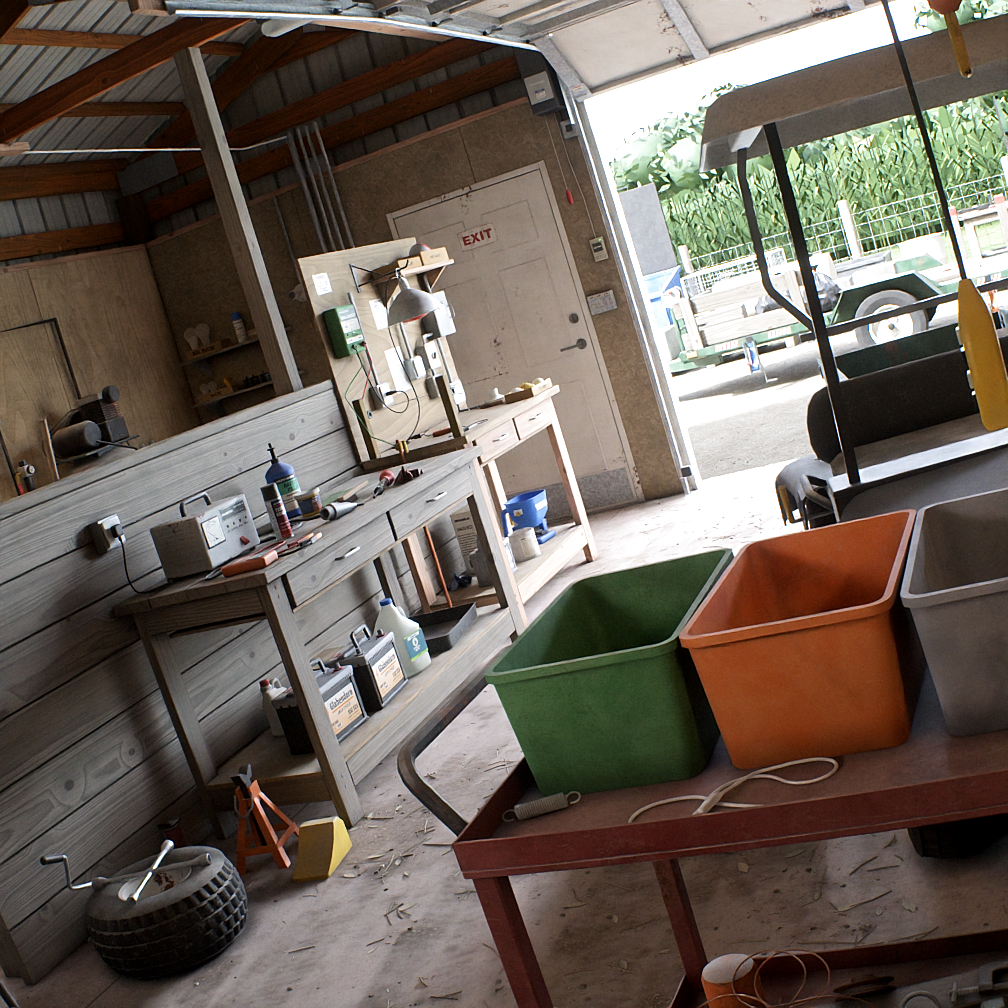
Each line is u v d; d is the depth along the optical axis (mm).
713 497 7199
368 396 5823
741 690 1561
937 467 2730
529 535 6077
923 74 2389
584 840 1478
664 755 1622
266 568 3826
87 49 6798
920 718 1572
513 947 1563
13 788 3506
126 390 8021
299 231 8035
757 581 1907
